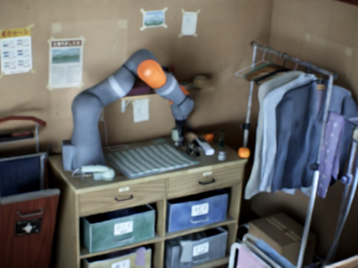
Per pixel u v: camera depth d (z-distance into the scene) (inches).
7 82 130.04
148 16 142.21
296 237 147.35
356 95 137.96
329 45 143.56
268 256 97.00
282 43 159.21
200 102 159.34
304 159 139.14
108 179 129.94
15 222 124.22
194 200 157.62
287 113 132.38
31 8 126.82
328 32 143.18
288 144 137.61
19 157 128.54
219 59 157.52
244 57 161.53
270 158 140.39
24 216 121.89
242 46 159.87
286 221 154.92
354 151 128.59
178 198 161.10
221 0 151.22
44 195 122.69
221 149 151.00
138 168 136.22
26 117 129.37
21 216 121.64
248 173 175.23
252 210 182.07
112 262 138.50
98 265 136.98
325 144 130.21
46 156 132.74
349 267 119.75
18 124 134.97
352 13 135.15
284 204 167.83
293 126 135.26
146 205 142.28
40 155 132.26
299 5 150.94
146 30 143.40
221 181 145.48
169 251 146.75
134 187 132.79
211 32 153.18
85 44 136.56
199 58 154.17
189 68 153.69
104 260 137.30
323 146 130.79
